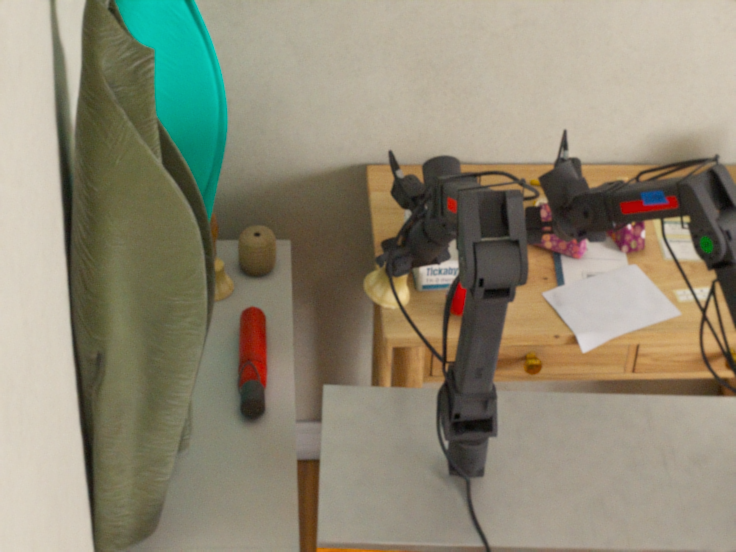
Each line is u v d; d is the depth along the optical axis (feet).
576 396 6.916
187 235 5.750
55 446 5.302
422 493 6.356
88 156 5.387
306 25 8.127
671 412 6.843
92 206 5.476
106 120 5.314
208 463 7.196
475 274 5.684
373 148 8.649
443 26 8.183
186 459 7.212
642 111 8.603
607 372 7.744
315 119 8.503
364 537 6.131
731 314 6.357
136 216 5.576
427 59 8.306
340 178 8.765
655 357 7.702
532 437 6.673
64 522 5.502
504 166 8.686
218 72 7.113
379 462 6.505
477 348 5.995
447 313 6.122
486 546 6.092
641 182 6.750
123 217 5.544
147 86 5.463
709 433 6.730
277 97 8.398
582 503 6.336
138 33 6.791
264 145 8.590
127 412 6.058
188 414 6.407
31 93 4.798
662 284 7.784
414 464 6.502
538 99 8.511
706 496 6.390
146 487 6.380
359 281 9.248
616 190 6.778
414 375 7.608
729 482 6.466
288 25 8.120
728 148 8.800
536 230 7.504
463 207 5.680
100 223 5.506
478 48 8.282
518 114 8.566
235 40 8.156
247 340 7.743
